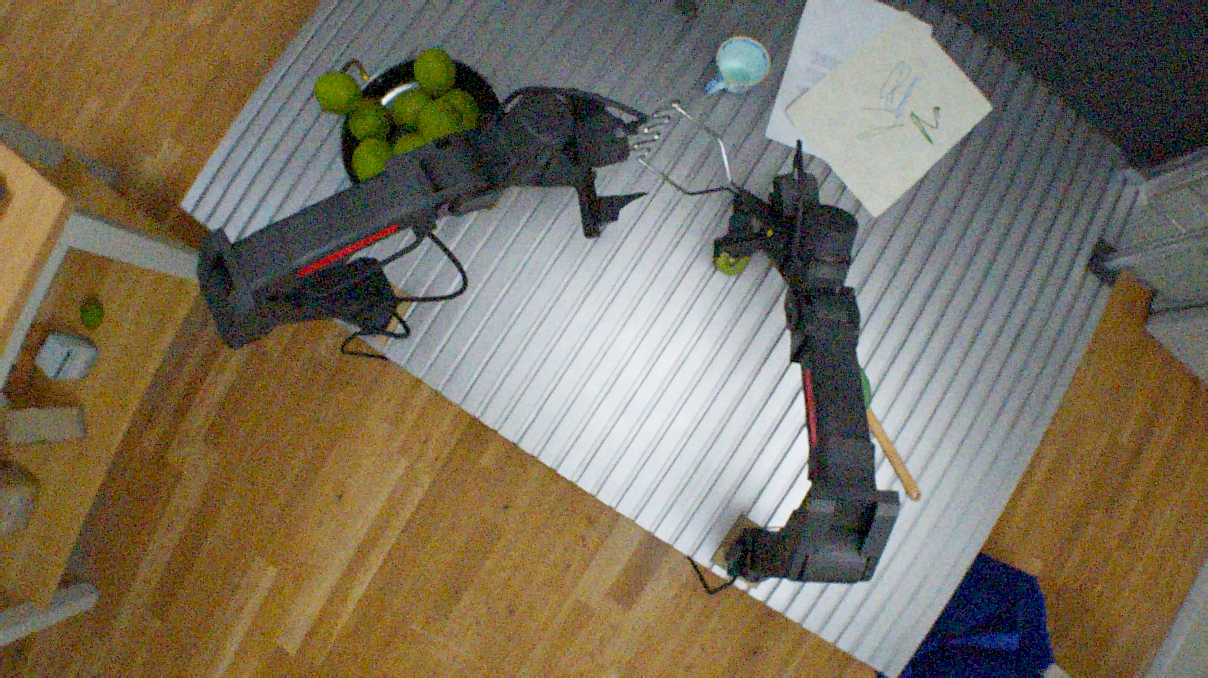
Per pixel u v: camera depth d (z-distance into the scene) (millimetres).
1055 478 1843
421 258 1135
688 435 1120
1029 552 1831
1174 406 1854
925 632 1088
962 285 1121
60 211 1002
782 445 1107
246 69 1911
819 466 710
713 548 1098
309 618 1824
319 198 1129
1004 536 1835
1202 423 1850
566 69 1140
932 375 1116
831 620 1091
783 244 916
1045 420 1108
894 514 667
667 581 1831
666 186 1129
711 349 1115
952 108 1137
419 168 733
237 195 1130
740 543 975
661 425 1109
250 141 1135
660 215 1127
